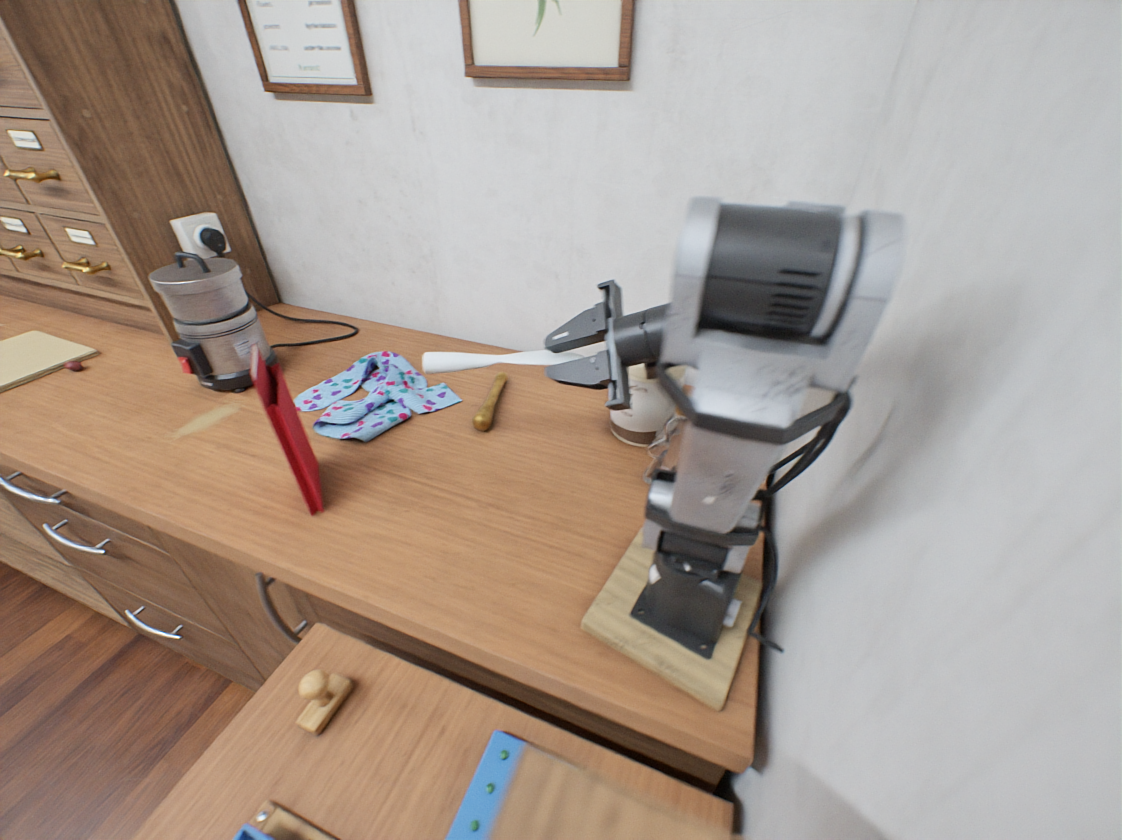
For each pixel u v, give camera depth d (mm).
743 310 222
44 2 727
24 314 1132
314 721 506
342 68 827
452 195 897
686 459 287
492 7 697
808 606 428
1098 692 137
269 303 1190
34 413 812
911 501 278
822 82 621
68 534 989
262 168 1022
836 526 403
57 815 1069
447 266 989
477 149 832
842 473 420
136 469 703
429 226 952
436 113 824
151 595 1022
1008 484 197
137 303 969
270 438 767
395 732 516
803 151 668
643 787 479
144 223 909
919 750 215
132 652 1368
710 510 347
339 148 929
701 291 222
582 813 150
